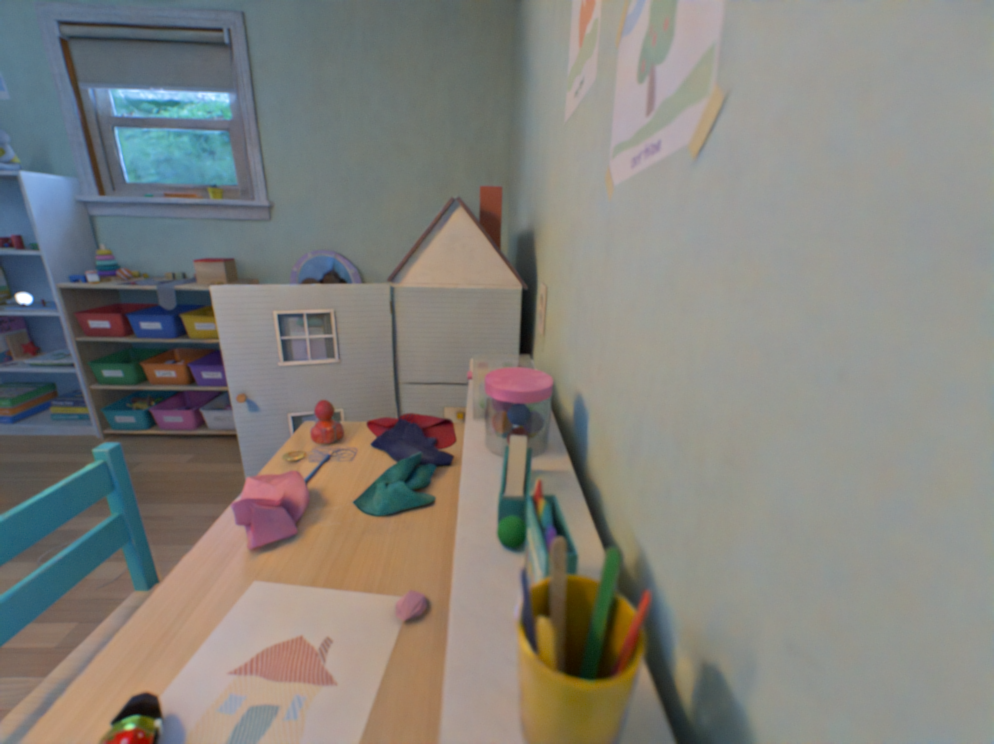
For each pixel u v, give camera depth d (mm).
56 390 2572
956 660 131
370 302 1065
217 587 566
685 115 310
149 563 917
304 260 2370
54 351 2408
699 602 282
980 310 126
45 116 2152
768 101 221
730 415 250
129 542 877
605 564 263
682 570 306
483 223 1159
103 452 811
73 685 445
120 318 2157
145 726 373
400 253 2423
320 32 2081
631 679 220
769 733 213
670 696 322
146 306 2403
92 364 2205
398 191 2319
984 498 124
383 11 2063
